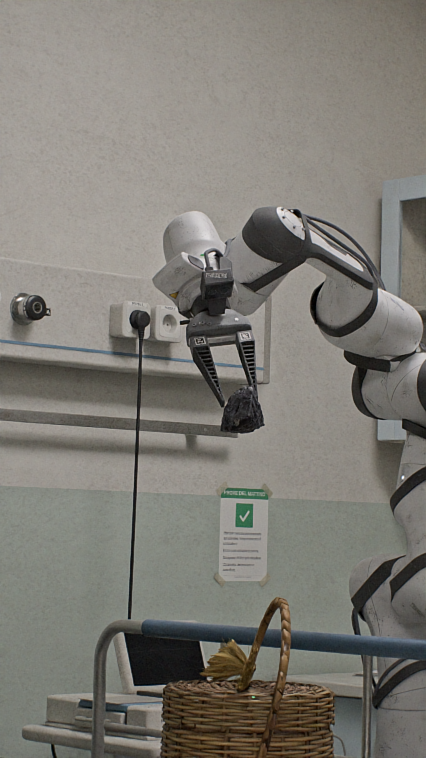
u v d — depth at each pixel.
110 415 4.142
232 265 2.873
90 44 4.148
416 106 4.846
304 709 2.536
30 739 3.727
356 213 4.683
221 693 2.532
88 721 3.582
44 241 4.043
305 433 4.535
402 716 3.068
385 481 4.712
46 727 3.708
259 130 4.476
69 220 4.090
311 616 4.523
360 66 4.715
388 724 3.080
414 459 3.136
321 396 4.575
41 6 4.063
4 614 3.934
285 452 4.488
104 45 4.174
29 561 3.982
